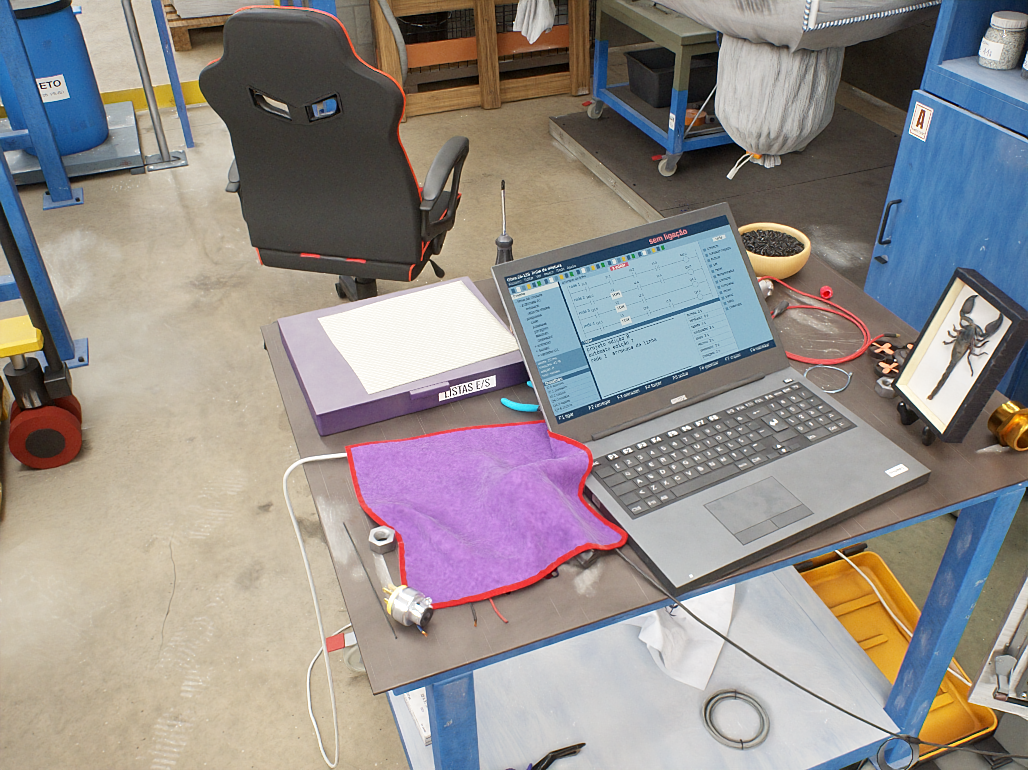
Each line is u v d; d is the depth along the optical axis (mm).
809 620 1814
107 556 2303
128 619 2145
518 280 1276
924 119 2110
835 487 1188
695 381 1340
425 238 2563
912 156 2172
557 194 3915
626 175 3866
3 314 3219
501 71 4876
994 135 1941
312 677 2010
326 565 2268
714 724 1627
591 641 1782
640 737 1617
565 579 1100
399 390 1330
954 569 1397
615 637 1789
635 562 1119
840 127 4247
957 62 2084
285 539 2340
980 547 1340
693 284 1368
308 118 2321
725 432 1277
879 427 1315
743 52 2752
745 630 1797
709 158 3992
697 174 3863
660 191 3738
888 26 2404
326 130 2343
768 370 1385
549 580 1099
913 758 1275
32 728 1921
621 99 4173
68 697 1979
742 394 1347
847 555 2085
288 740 1890
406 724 1645
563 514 1114
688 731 1625
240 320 3164
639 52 4189
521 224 3700
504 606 1069
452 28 4662
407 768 1836
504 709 1666
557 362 1273
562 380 1270
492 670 1733
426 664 1007
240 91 2307
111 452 2621
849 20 2249
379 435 1319
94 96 4095
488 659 1060
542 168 4130
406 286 3328
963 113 2004
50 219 3802
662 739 1614
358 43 4958
